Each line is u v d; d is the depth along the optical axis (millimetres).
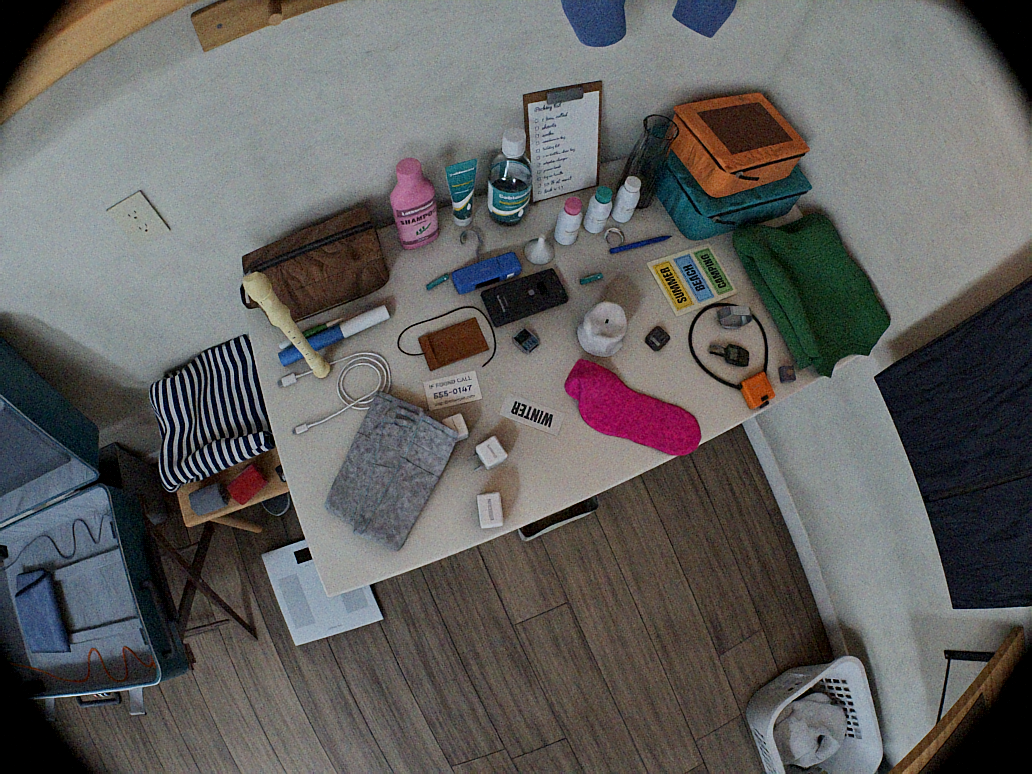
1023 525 537
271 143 669
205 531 1366
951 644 836
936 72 547
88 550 901
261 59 525
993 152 511
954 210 650
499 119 838
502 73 736
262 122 624
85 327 774
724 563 1498
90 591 867
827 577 1384
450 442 792
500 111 820
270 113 617
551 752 1275
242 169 685
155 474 1435
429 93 720
